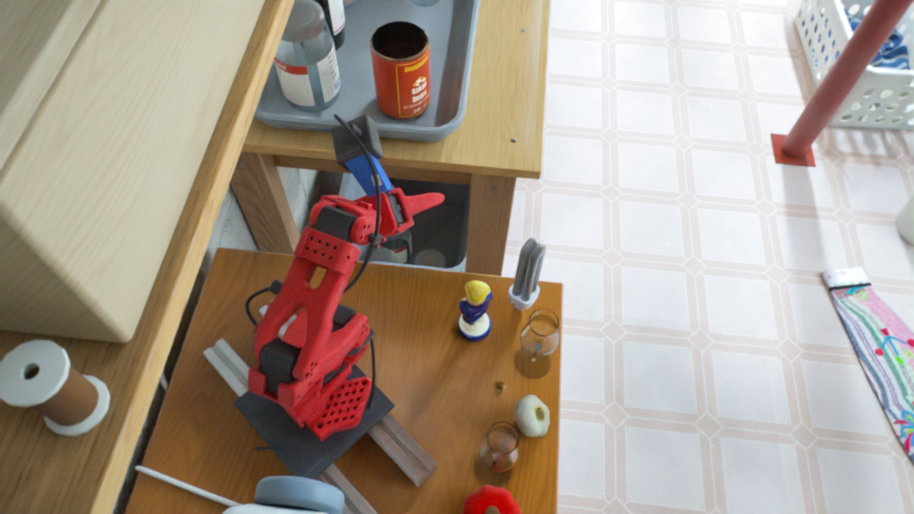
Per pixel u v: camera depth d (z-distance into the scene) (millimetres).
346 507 742
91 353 343
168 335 360
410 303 911
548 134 2064
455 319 899
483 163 899
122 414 326
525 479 791
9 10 271
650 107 2130
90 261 302
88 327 331
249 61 455
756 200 1944
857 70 1723
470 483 788
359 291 919
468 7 1053
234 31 436
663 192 1954
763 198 1948
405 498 778
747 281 1802
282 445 770
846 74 1742
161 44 345
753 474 1536
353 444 810
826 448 1570
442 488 785
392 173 1009
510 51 1013
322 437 762
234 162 428
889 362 1675
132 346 345
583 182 1969
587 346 1696
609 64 2229
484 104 955
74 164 283
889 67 2227
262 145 910
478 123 936
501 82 978
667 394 1633
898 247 1866
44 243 269
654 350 1693
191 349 871
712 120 2105
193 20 378
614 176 1982
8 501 304
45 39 262
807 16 2237
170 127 364
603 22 2338
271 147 911
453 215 1726
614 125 2088
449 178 1004
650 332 1719
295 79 880
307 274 624
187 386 845
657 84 2184
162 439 810
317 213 623
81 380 311
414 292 920
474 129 930
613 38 2296
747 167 2008
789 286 1796
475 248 1090
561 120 2095
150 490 778
